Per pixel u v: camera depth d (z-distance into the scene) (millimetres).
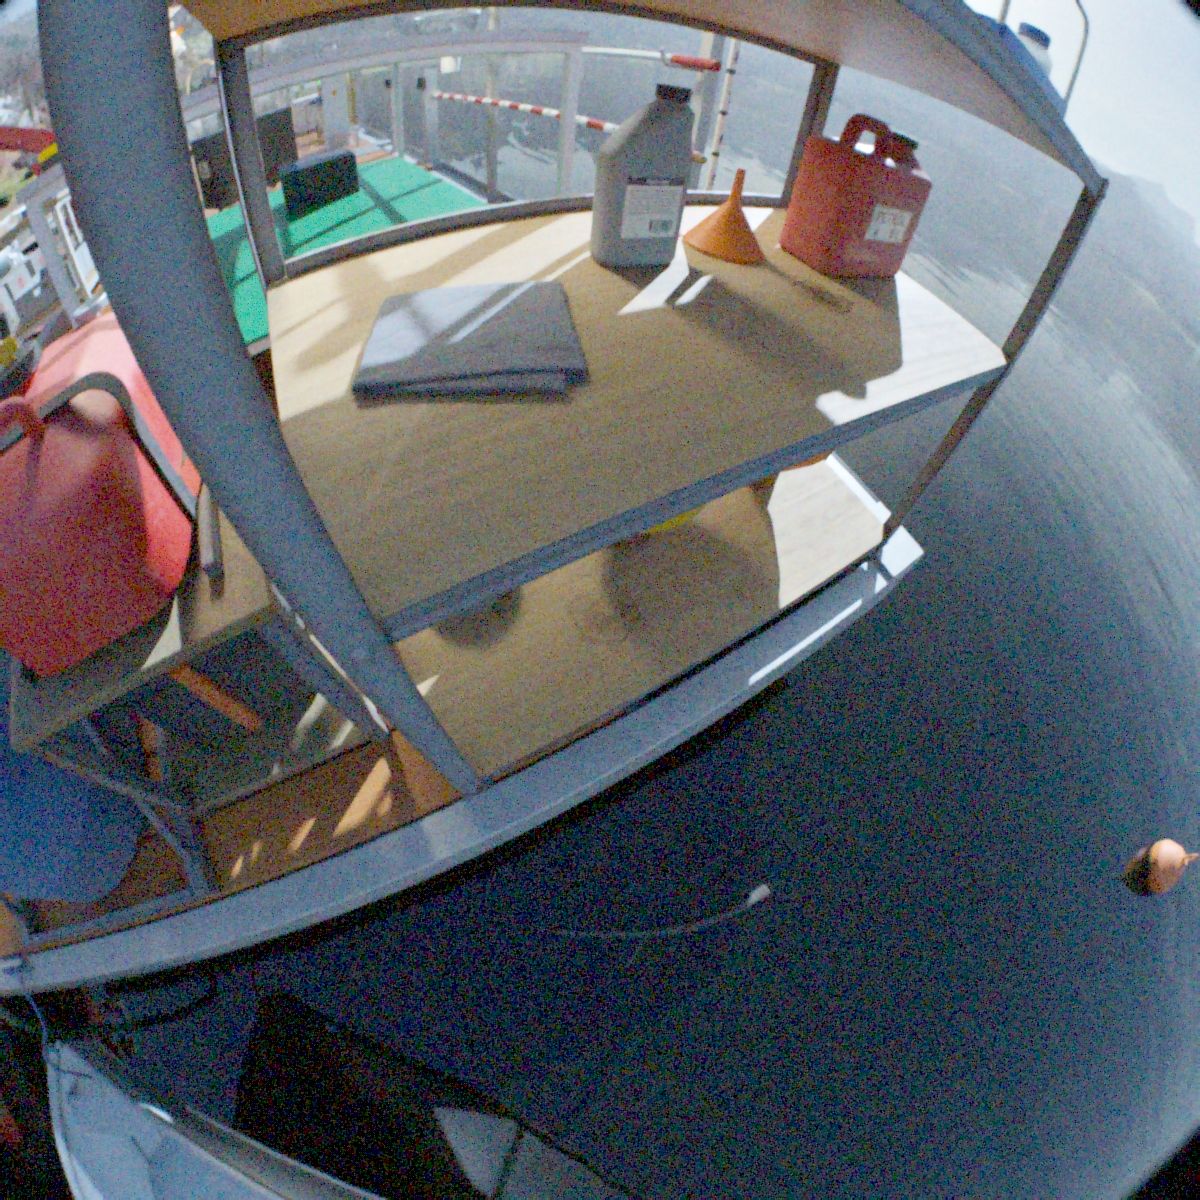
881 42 235
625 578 873
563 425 367
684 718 813
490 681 756
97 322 304
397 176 1736
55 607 255
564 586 855
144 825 584
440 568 295
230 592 390
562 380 386
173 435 394
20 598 222
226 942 521
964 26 100
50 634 264
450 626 798
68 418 237
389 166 1874
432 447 347
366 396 374
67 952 381
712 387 410
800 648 897
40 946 355
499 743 707
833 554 943
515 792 728
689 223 653
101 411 264
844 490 1044
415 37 578
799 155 718
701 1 291
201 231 84
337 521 307
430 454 343
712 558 911
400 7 285
